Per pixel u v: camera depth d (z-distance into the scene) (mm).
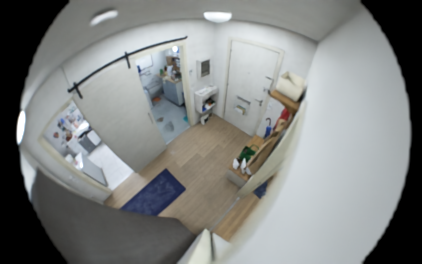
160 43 1252
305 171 166
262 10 449
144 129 1879
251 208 1880
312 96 416
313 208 82
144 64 2877
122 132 1520
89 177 1279
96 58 707
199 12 799
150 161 2395
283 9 297
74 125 1712
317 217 66
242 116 2796
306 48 1052
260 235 143
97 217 263
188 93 2364
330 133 135
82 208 206
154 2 270
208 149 2700
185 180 2216
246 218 1758
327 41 319
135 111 1561
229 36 1707
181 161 2478
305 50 1082
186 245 871
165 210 1788
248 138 2934
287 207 143
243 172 1828
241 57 1883
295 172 213
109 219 338
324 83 269
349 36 76
